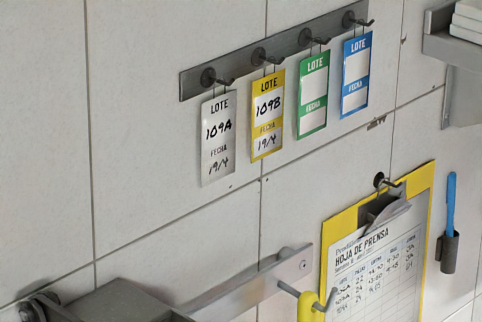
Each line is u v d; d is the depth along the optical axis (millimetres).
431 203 1743
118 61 1225
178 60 1287
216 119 1327
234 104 1341
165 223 1356
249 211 1459
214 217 1414
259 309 1538
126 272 1335
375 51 1540
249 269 1496
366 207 1623
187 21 1278
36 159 1188
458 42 1573
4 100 1136
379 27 1530
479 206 1871
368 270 1674
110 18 1198
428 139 1700
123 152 1272
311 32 1424
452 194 1770
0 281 1205
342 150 1557
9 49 1121
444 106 1693
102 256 1301
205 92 1334
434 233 1797
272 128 1402
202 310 1400
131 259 1334
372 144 1603
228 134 1349
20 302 1233
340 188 1582
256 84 1357
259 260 1507
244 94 1383
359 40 1470
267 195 1474
